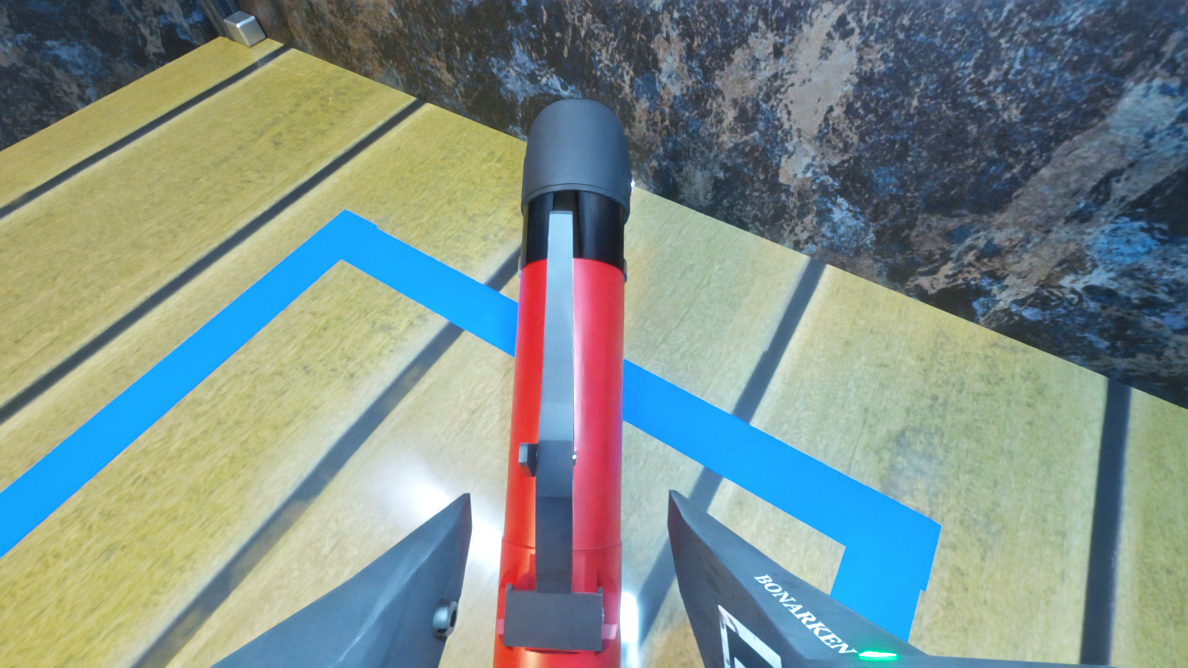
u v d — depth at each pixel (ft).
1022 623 0.589
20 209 1.019
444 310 0.855
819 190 0.793
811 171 0.777
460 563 0.350
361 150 1.095
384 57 1.151
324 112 1.175
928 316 0.825
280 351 0.819
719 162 0.858
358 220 0.977
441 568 0.314
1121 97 0.524
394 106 1.181
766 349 0.799
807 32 0.640
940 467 0.690
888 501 0.666
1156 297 0.643
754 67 0.708
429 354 0.809
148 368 0.807
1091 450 0.698
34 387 0.794
